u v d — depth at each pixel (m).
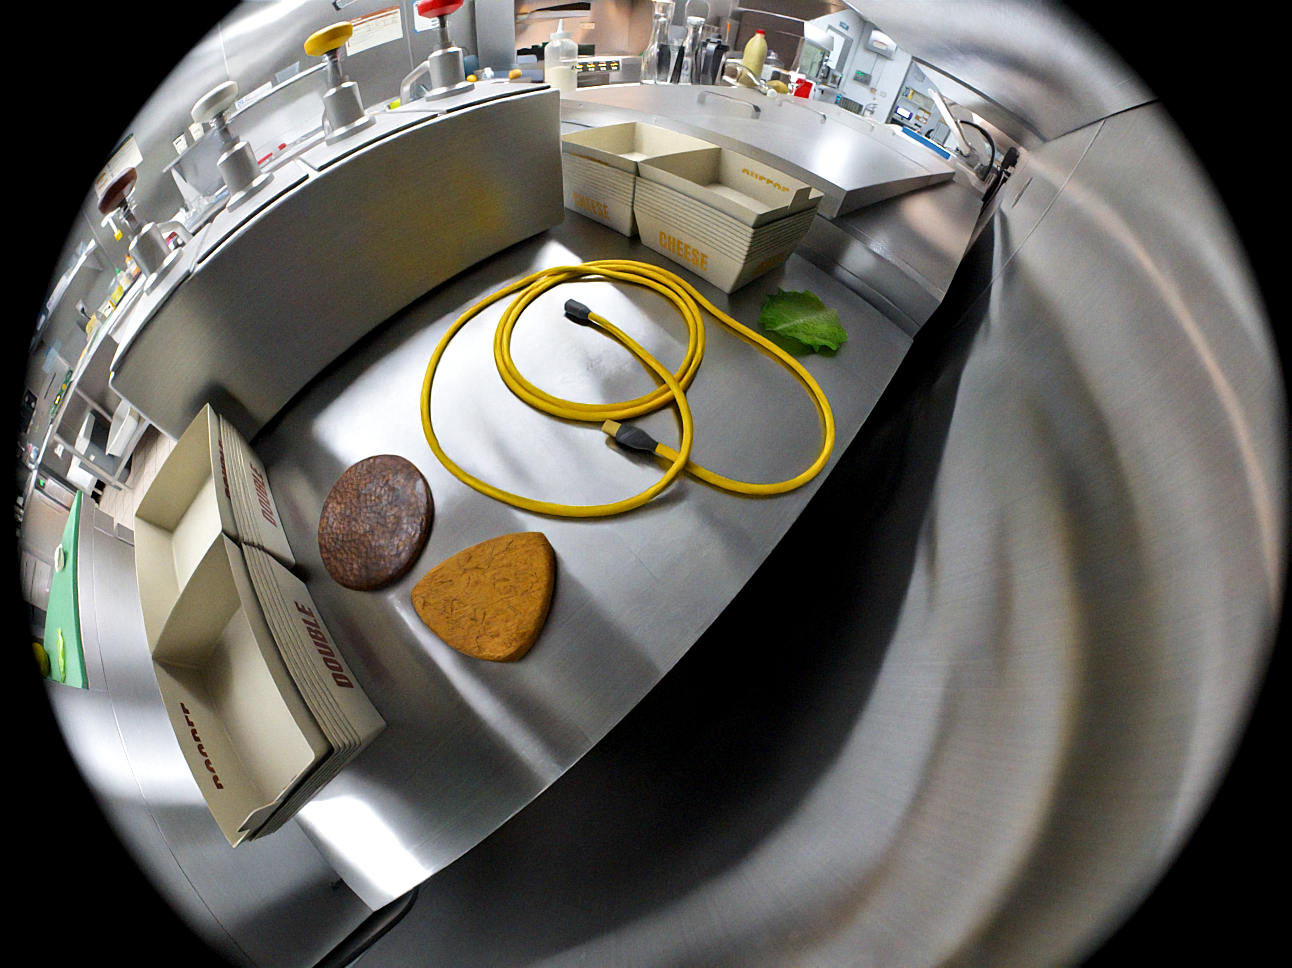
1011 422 0.148
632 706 0.185
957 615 0.107
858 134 0.557
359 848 0.117
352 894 0.204
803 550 0.423
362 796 0.136
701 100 0.436
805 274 0.355
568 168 0.305
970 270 0.639
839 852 0.065
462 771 0.157
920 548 0.172
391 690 0.169
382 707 0.164
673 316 0.300
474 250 0.287
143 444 0.899
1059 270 0.148
